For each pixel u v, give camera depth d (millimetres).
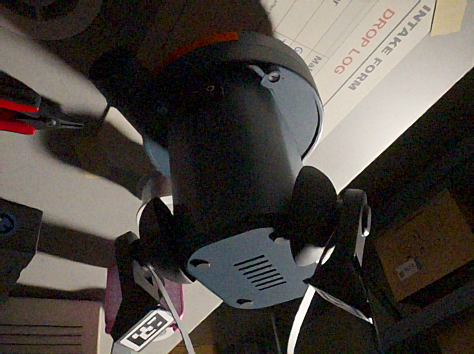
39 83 250
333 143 327
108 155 302
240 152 183
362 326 1584
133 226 374
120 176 322
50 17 195
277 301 220
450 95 1354
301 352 2527
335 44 257
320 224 156
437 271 1433
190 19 231
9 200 325
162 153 251
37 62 240
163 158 255
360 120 312
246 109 199
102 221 362
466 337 1321
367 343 1547
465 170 1419
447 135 1503
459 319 1332
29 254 314
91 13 192
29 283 423
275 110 213
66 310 440
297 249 157
